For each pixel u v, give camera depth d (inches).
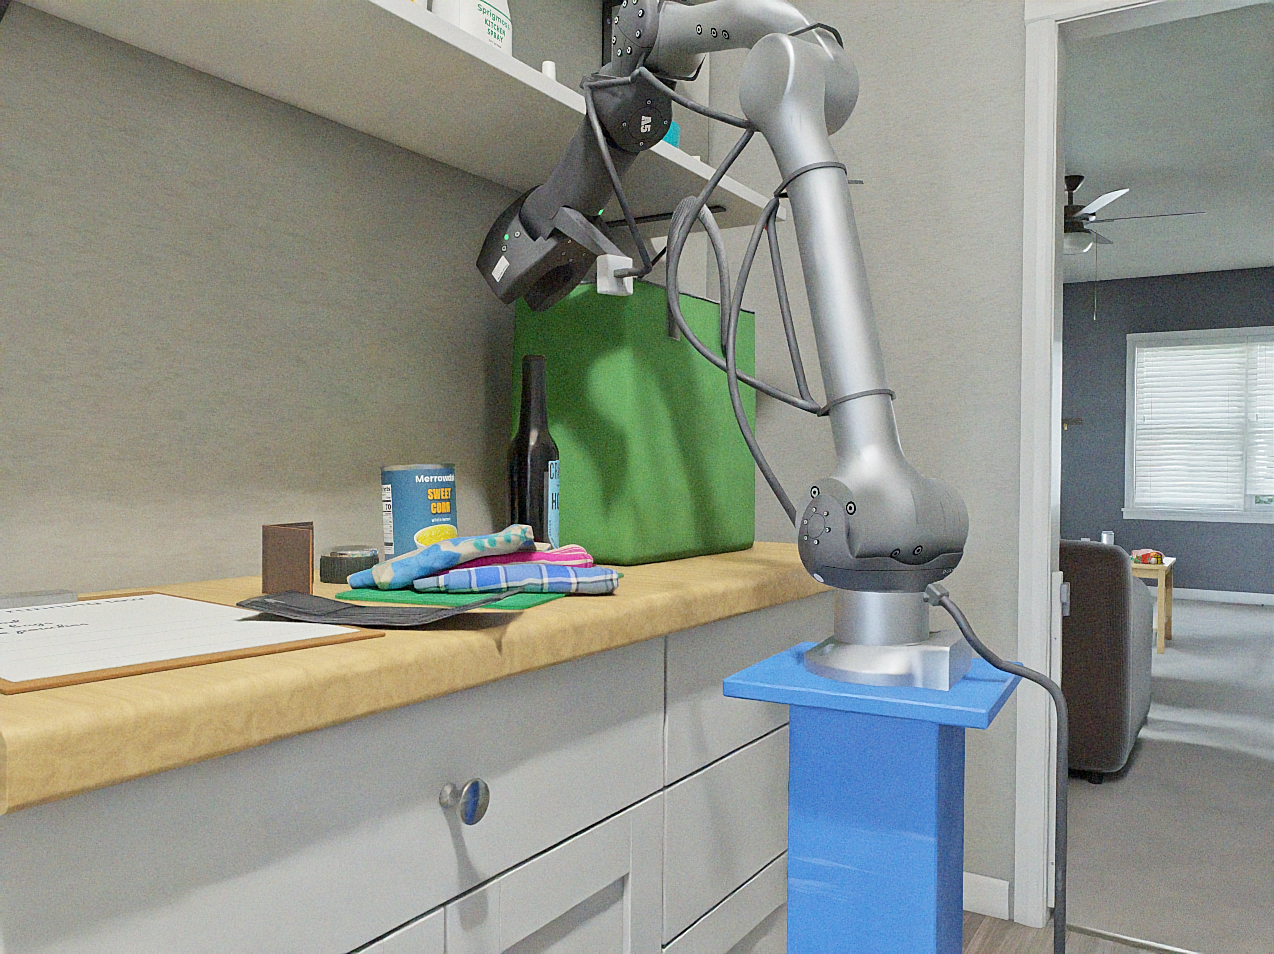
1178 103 172.13
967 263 92.49
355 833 24.52
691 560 48.29
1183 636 246.60
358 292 44.27
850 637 27.07
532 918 30.57
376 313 45.18
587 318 46.15
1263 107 173.58
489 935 28.86
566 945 32.59
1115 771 126.86
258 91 39.50
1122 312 328.99
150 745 18.95
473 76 37.73
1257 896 95.73
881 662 26.04
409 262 46.88
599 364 45.61
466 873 27.98
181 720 19.49
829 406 28.30
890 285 96.36
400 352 46.46
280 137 40.67
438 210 48.48
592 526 45.50
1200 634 249.93
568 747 32.04
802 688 25.48
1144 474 326.47
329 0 31.65
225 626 26.57
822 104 29.66
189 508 37.43
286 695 21.58
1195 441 319.13
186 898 20.67
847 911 26.29
